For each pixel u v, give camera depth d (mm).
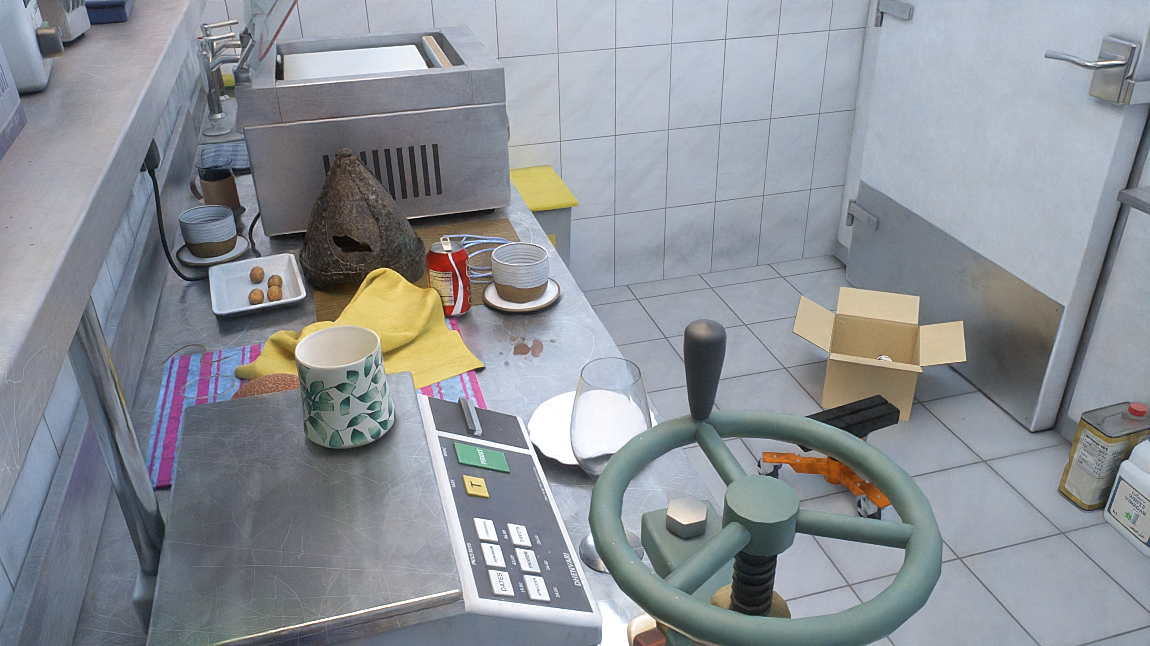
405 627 756
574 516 1015
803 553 2206
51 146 418
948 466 2487
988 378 2739
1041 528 2268
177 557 784
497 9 2849
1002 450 2544
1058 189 2362
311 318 1426
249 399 996
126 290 1302
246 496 853
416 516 825
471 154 1700
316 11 2705
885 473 509
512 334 1372
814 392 2813
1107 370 2405
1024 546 2214
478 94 1650
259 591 748
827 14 3169
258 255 1619
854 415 2293
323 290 1508
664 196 3333
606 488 498
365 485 864
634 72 3073
